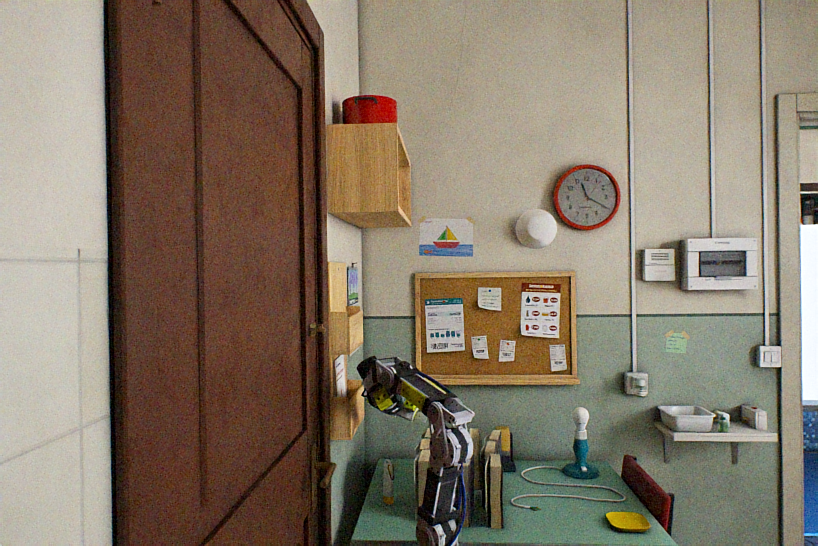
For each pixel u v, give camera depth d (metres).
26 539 0.459
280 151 1.198
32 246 0.469
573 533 1.620
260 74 1.075
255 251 1.032
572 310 2.229
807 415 4.598
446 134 2.276
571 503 1.826
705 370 2.207
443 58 2.276
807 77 2.174
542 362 2.245
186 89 0.754
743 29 2.191
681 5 2.207
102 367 0.562
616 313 2.231
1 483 0.434
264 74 1.099
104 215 0.569
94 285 0.551
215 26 0.866
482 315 2.261
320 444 1.497
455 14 2.271
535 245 2.124
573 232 2.242
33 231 0.471
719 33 2.197
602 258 2.234
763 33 2.178
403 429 2.295
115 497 0.577
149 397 0.618
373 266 2.300
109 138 0.579
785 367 2.170
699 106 2.204
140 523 0.597
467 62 2.269
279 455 1.184
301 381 1.372
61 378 0.502
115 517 0.581
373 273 2.301
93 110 0.553
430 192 2.282
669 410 2.196
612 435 2.235
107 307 0.572
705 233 2.205
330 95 1.711
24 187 0.461
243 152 0.978
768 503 2.193
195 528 0.790
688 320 2.211
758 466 2.195
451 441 1.315
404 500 1.871
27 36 0.467
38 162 0.478
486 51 2.263
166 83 0.700
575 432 2.088
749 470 2.197
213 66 0.856
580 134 2.238
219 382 0.862
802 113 2.174
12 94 0.450
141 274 0.605
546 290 2.242
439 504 1.369
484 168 2.266
